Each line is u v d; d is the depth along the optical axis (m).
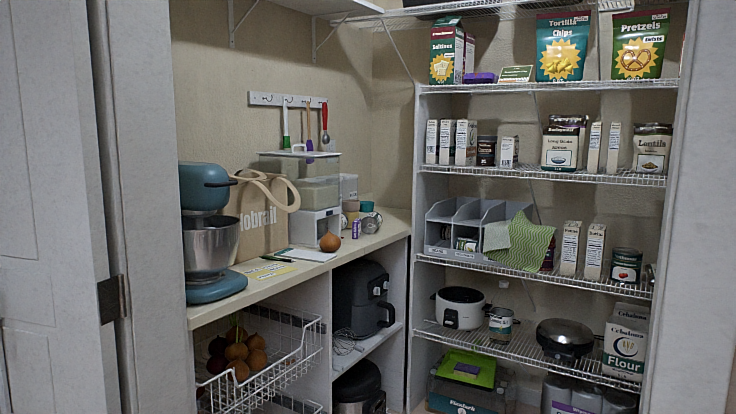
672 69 1.863
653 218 1.970
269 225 1.650
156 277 1.017
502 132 2.237
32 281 0.950
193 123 1.593
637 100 1.939
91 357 0.930
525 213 2.076
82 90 0.843
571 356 1.847
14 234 0.949
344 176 2.187
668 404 0.478
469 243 2.000
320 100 2.152
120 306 0.950
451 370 2.264
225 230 1.202
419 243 2.159
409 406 2.250
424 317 2.299
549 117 1.918
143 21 0.934
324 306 1.649
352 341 1.998
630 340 1.730
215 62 1.646
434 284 2.369
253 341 1.697
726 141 0.424
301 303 1.702
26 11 0.841
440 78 1.974
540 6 1.920
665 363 0.474
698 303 0.452
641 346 1.714
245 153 1.811
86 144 0.858
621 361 1.756
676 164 0.458
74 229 0.889
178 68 1.523
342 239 1.876
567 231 1.801
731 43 0.412
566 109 2.080
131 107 0.930
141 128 0.953
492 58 2.211
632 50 1.687
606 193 2.047
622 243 2.043
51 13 0.823
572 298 2.182
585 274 1.782
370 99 2.557
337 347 1.835
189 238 1.158
